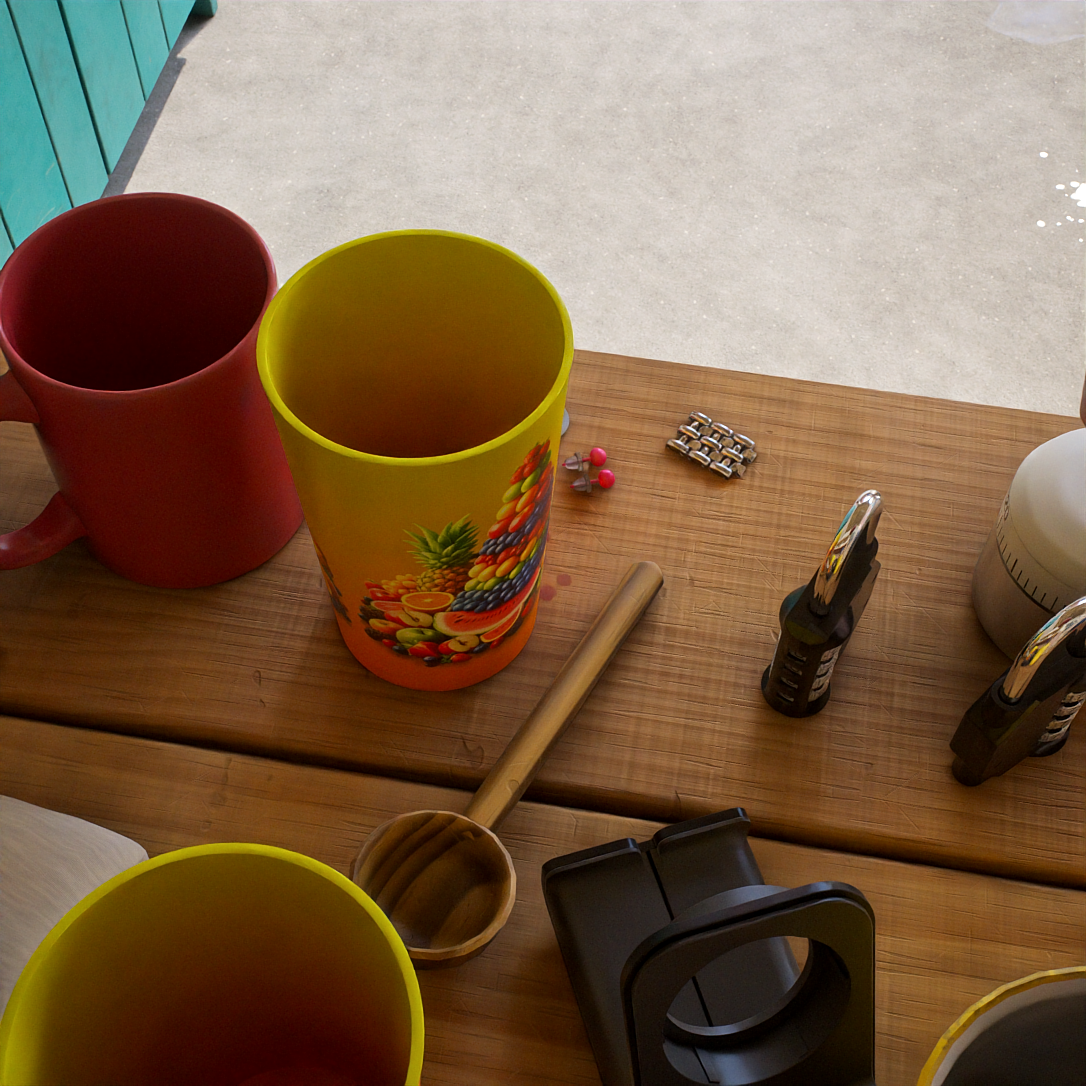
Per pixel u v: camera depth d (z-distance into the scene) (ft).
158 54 5.812
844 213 5.910
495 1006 1.381
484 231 5.832
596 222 5.867
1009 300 5.659
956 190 5.990
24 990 0.969
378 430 1.534
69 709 1.553
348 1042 1.260
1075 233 5.862
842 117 6.227
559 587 1.637
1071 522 1.446
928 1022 1.377
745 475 1.725
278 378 1.325
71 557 1.652
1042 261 5.775
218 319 1.648
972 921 1.431
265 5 6.597
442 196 5.938
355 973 1.118
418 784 1.513
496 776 1.441
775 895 1.108
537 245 5.793
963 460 1.741
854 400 1.789
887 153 6.107
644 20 6.568
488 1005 1.382
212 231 1.533
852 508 1.376
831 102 6.279
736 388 1.798
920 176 6.033
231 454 1.483
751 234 5.840
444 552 1.329
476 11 6.590
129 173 5.992
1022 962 1.410
